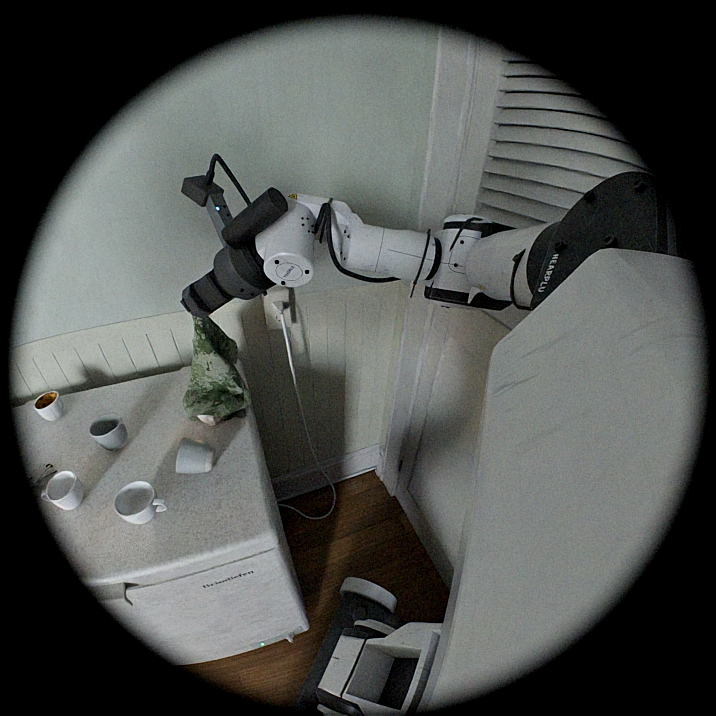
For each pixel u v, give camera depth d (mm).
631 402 58
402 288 964
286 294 808
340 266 431
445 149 629
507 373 109
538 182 483
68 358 693
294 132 630
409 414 1084
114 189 551
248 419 651
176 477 528
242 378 760
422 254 433
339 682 426
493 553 60
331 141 670
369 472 1519
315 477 1388
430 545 1163
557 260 207
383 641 411
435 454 1006
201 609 544
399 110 681
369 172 745
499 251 335
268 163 648
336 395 1157
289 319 854
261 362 942
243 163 628
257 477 541
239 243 397
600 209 187
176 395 697
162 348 789
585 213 201
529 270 278
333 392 1142
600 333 82
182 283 722
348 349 1049
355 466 1467
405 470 1243
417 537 1268
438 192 687
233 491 516
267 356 938
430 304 823
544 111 439
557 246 208
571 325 97
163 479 522
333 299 914
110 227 588
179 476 530
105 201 556
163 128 527
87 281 624
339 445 1346
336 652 495
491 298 407
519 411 88
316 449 1301
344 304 940
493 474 78
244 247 403
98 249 600
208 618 585
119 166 531
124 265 643
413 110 692
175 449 576
